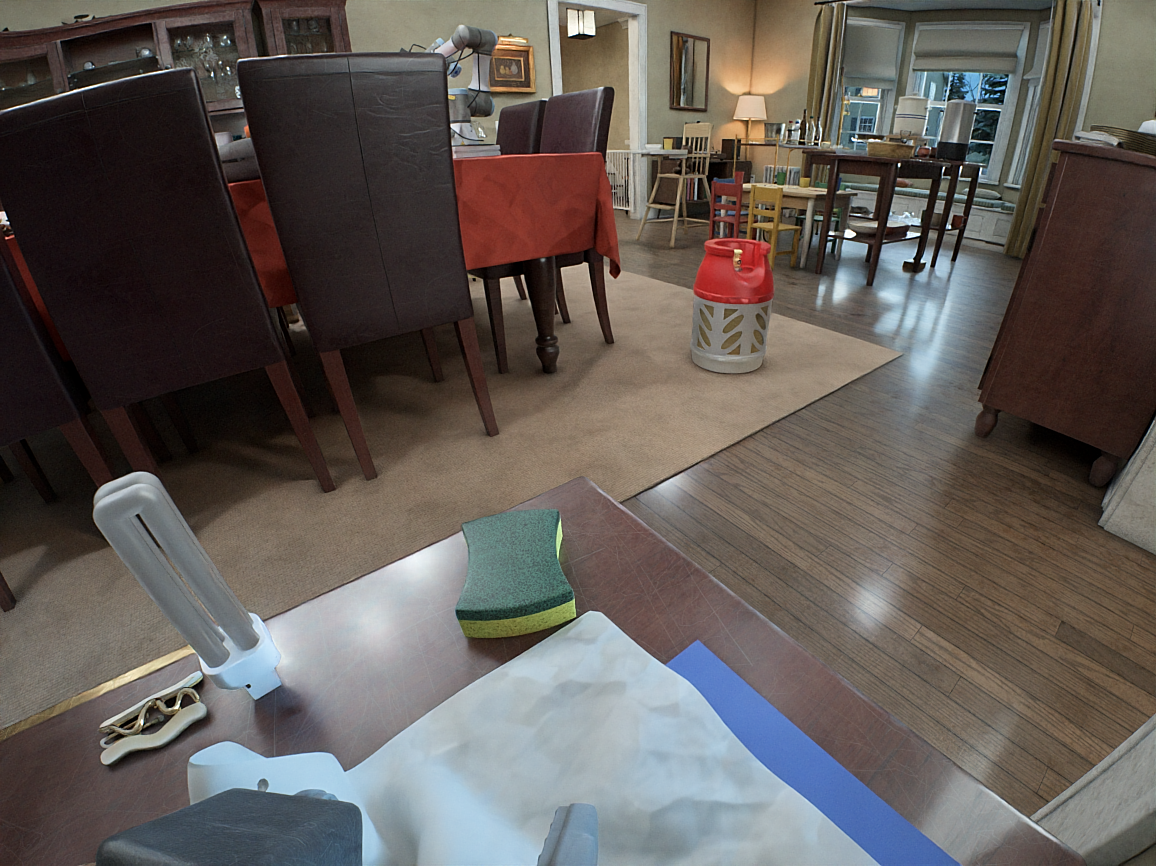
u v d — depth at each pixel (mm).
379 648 281
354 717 244
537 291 1650
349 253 1043
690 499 1215
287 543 1071
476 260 1344
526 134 2025
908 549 1054
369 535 1098
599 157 1436
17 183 596
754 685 262
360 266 1072
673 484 1268
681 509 1183
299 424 1148
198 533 1092
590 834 112
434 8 3438
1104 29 2973
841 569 1009
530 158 1317
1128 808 214
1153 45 2729
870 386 1764
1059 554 1020
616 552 351
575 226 1487
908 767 220
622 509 392
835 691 257
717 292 1687
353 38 3209
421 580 328
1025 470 1303
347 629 292
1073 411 1206
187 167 776
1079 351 1147
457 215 1150
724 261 1651
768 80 5587
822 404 1642
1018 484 1248
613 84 7552
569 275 3215
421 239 1126
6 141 545
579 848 101
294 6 2659
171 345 916
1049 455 1368
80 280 756
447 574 333
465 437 1464
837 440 1445
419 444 1432
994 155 4568
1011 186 4433
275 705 246
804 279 3152
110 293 802
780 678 265
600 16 6651
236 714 240
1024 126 4168
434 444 1432
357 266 1068
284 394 1103
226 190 844
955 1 3963
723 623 298
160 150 731
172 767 211
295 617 298
